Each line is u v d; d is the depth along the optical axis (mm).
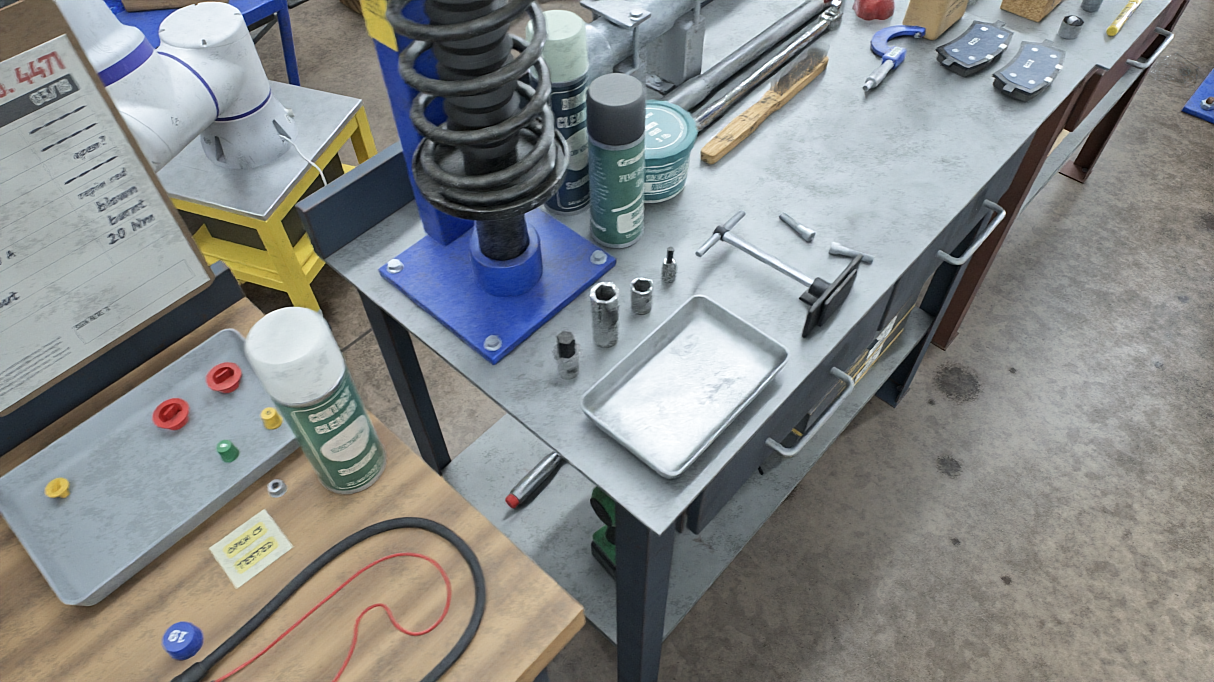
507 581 732
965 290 1816
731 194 1061
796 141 1123
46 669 693
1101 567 1632
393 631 706
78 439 809
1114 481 1746
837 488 1748
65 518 774
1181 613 1574
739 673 1522
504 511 1448
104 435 825
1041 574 1625
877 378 1605
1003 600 1595
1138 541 1663
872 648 1545
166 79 1511
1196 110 2469
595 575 1373
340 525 768
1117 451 1790
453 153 856
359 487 785
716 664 1532
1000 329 2000
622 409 853
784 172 1085
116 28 1447
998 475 1760
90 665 694
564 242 997
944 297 1590
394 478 797
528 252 920
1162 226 2202
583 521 1433
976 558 1648
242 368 877
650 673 1347
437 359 1977
